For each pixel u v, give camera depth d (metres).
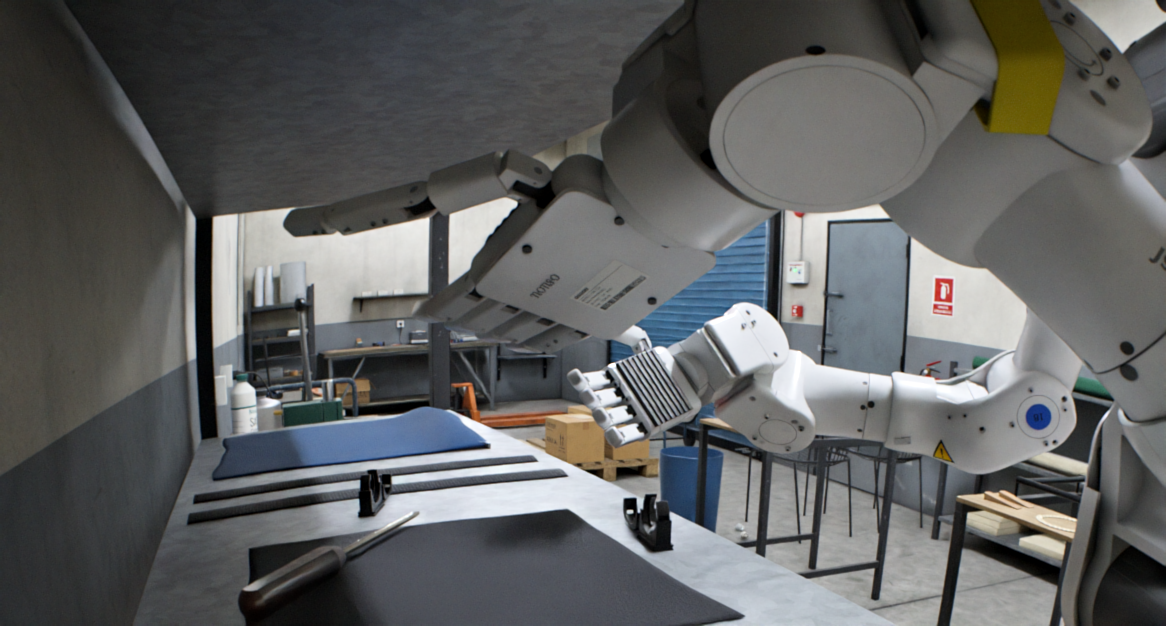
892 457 3.280
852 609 0.545
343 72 0.500
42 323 0.337
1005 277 0.260
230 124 0.591
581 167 0.269
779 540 3.764
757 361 0.768
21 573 0.296
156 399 0.825
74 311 0.406
